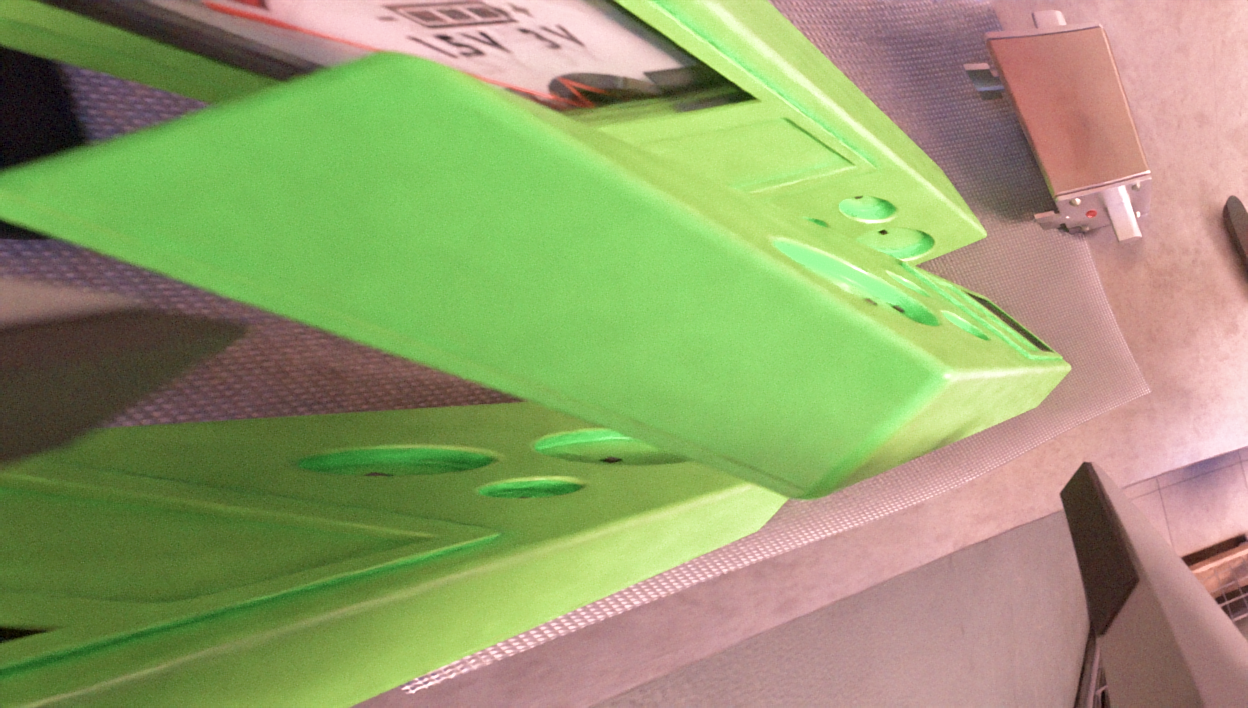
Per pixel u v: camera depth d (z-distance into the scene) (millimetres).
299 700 87
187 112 126
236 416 129
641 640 142
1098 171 130
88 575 80
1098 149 130
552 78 76
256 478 94
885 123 113
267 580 82
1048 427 158
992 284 151
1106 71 130
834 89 93
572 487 109
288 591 81
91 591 79
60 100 124
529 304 53
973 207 149
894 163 102
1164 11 161
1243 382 177
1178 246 167
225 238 51
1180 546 1089
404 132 52
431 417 113
